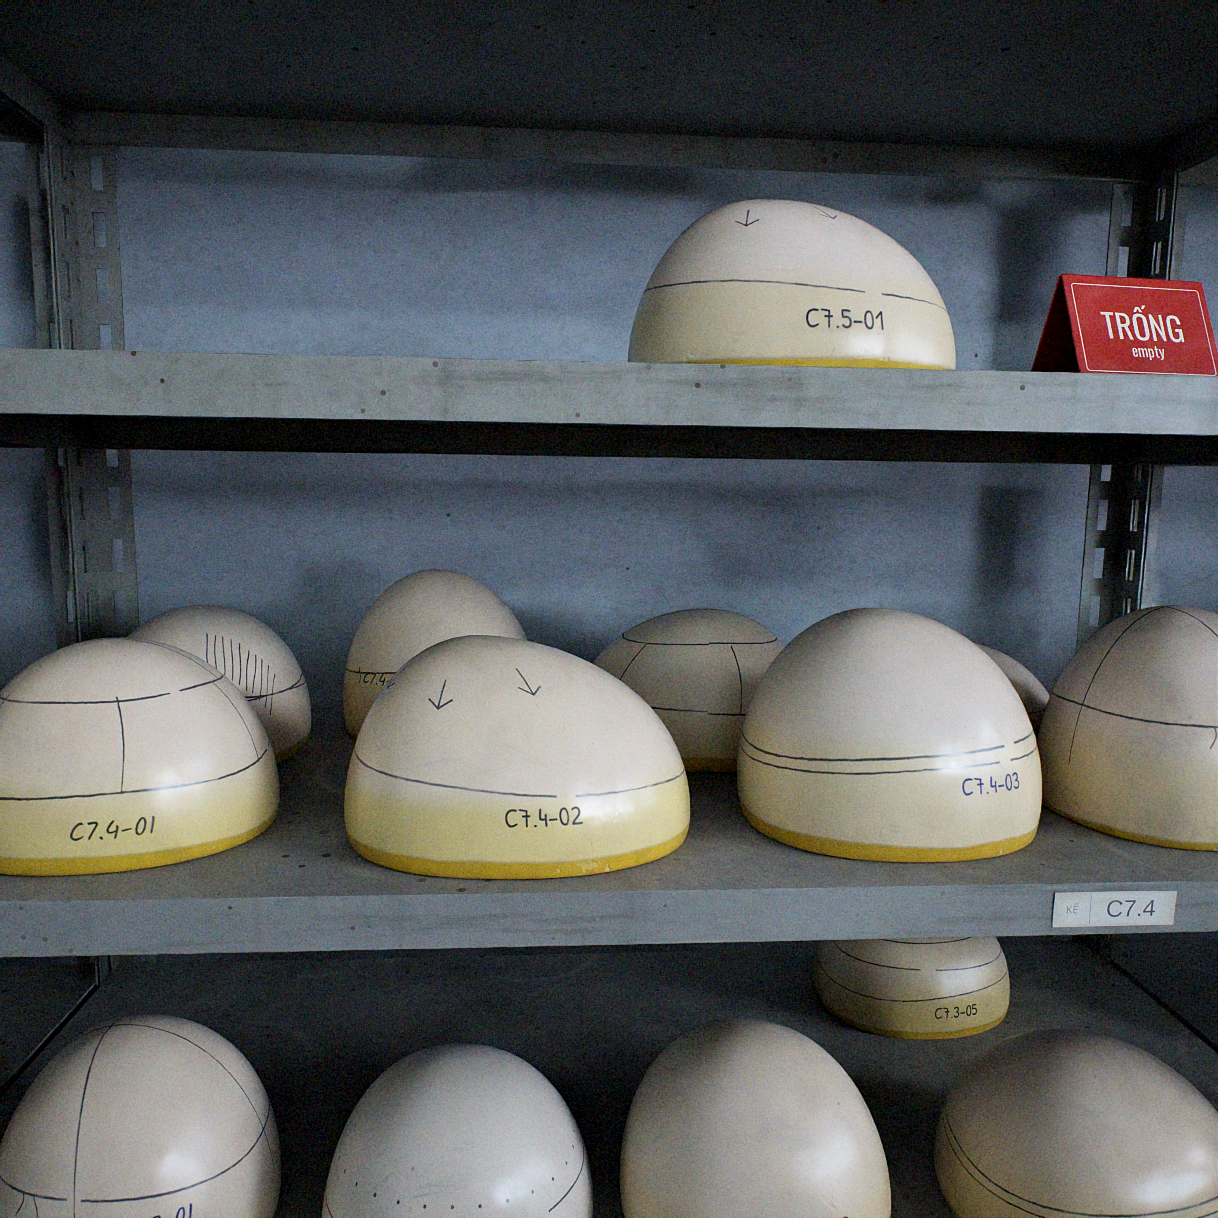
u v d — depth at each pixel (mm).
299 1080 744
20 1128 541
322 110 811
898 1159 664
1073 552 1047
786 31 662
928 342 479
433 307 965
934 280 997
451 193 951
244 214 940
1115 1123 566
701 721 678
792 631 1037
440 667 525
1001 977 835
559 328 976
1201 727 539
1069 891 498
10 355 426
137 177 929
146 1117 540
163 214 935
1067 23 645
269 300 953
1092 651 601
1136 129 829
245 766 537
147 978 894
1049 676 1065
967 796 517
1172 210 860
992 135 847
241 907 467
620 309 978
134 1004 849
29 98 750
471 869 488
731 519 1015
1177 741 542
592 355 982
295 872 498
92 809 486
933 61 704
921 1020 807
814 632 573
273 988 880
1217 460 798
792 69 721
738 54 697
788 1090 568
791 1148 551
